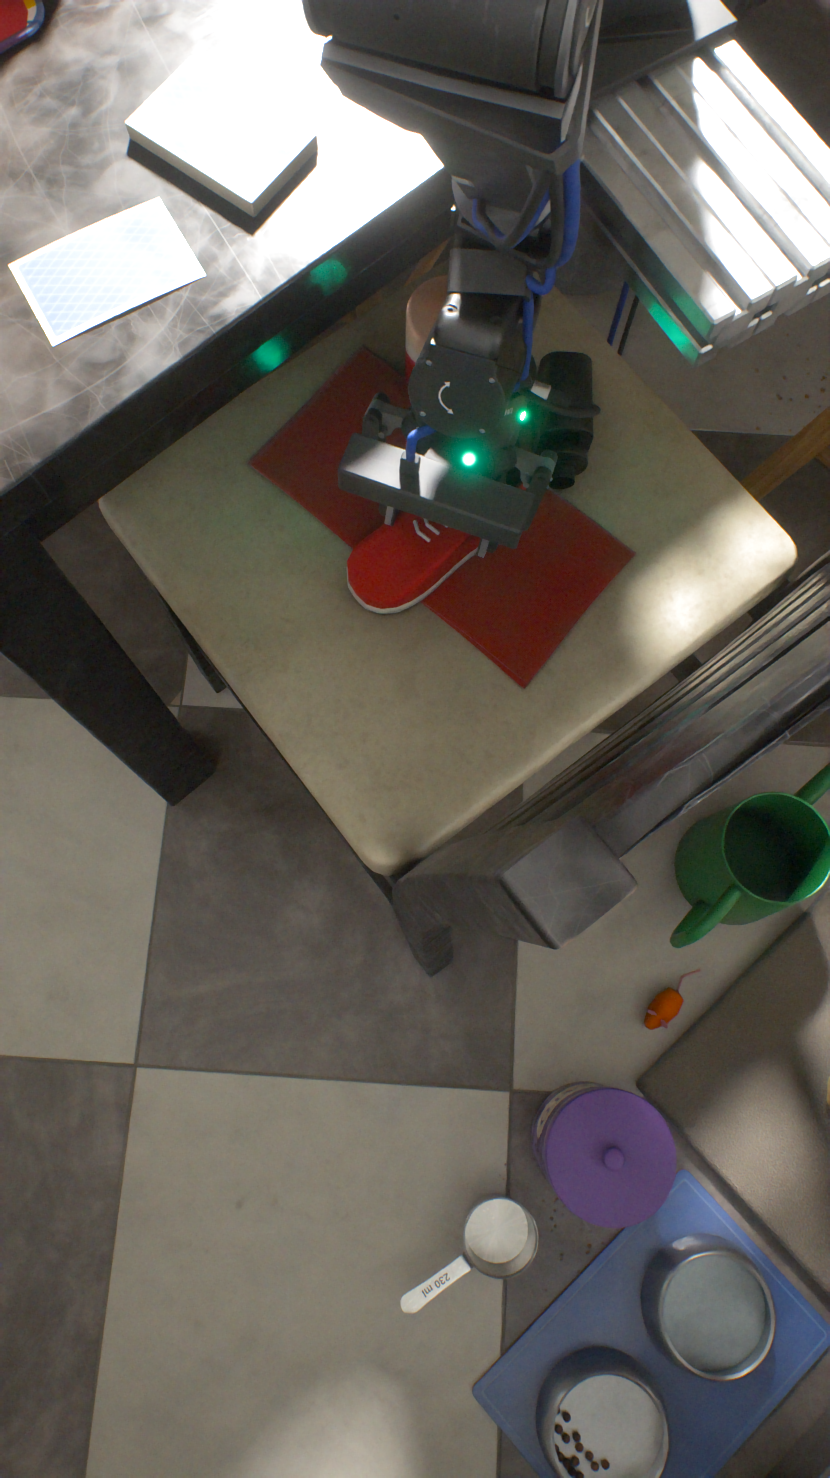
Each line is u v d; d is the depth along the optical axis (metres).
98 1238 1.143
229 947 1.226
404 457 0.642
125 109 0.618
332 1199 1.154
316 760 0.806
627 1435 1.084
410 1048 1.197
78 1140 1.170
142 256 0.589
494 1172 1.162
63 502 0.658
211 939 1.228
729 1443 1.087
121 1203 1.153
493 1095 1.183
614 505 0.860
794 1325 1.117
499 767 0.805
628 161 0.566
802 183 0.556
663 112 0.577
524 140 0.354
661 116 0.568
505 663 0.821
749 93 0.573
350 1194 1.156
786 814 1.169
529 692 0.818
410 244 0.709
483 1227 1.145
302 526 0.854
